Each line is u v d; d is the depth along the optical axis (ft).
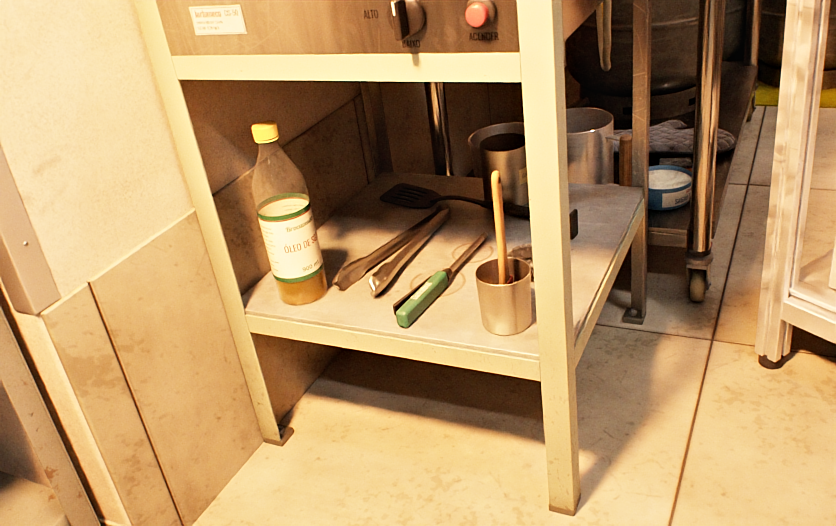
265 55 2.990
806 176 3.723
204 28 3.038
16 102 2.733
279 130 4.137
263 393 4.044
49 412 3.238
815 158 6.472
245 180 3.885
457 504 3.708
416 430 4.190
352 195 4.838
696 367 4.357
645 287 4.709
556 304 3.011
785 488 3.546
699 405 4.090
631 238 4.123
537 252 2.928
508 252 3.760
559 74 2.610
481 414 4.235
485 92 6.669
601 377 4.381
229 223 3.809
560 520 3.551
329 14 2.789
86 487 3.436
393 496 3.802
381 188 4.873
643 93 4.162
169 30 3.119
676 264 5.313
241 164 3.885
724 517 3.452
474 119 6.510
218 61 3.096
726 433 3.892
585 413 4.142
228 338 3.897
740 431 3.891
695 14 5.676
